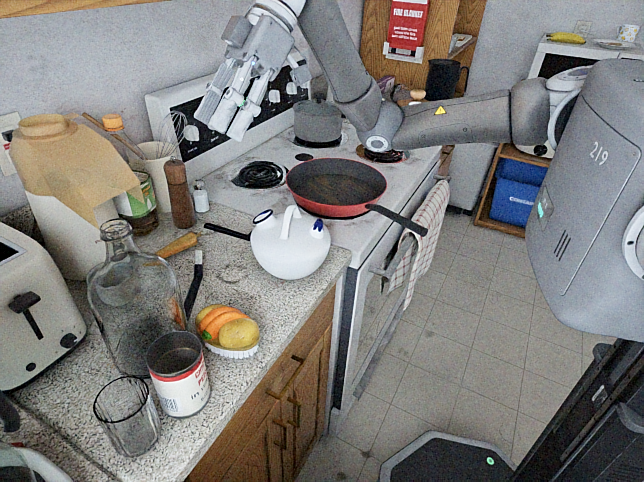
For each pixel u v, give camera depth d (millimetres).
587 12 2211
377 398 1638
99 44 897
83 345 695
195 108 1117
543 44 2039
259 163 1299
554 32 2324
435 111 713
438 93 1806
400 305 1797
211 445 655
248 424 767
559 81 622
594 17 2207
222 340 657
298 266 792
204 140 1175
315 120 1378
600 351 715
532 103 632
